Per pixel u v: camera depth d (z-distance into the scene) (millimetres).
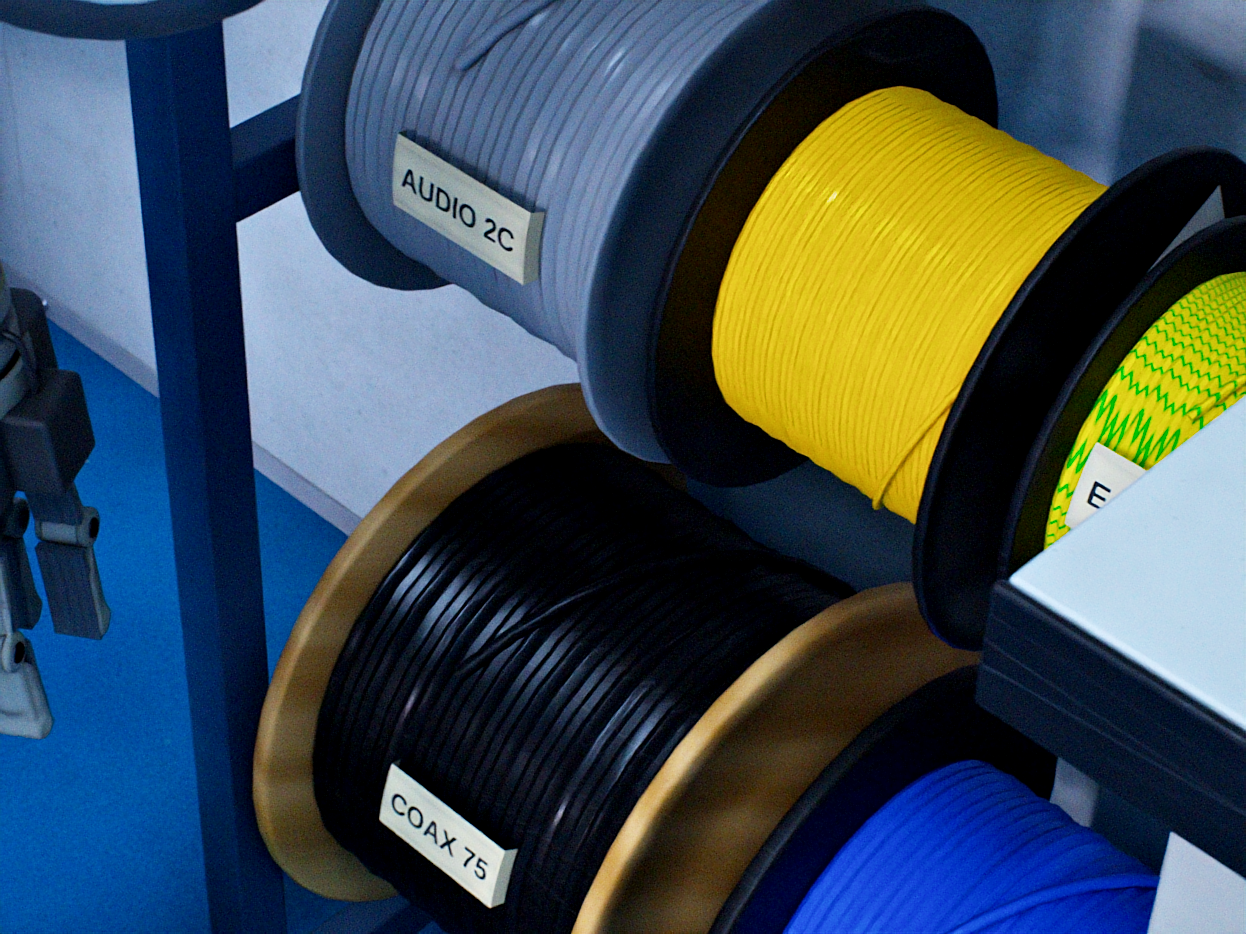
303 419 1774
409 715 1249
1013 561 934
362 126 1088
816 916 1160
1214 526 466
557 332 1067
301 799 1309
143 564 1769
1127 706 444
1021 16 1185
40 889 1564
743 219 995
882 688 1260
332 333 1701
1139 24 1141
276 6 1582
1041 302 918
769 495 1463
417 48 1064
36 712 1062
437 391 1647
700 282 994
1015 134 1219
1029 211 962
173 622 1730
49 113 1827
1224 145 1138
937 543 943
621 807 1185
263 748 1271
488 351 1589
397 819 1249
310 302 1703
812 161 992
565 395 1312
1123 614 449
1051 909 1138
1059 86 1188
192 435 1172
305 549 1785
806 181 990
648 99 1007
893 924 1145
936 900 1147
